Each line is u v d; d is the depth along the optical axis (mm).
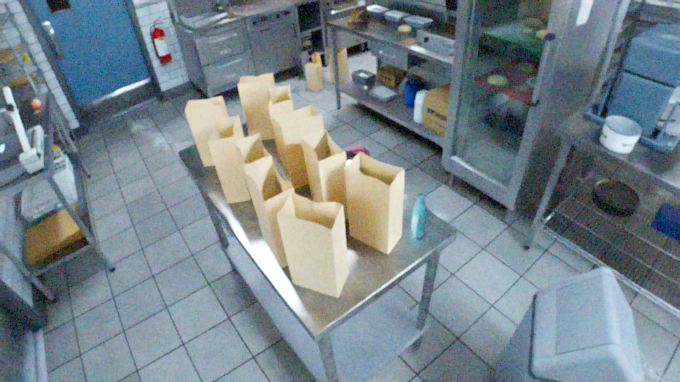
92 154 3554
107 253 2469
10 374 1536
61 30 3308
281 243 1111
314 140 1238
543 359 1054
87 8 3364
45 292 2071
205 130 1513
